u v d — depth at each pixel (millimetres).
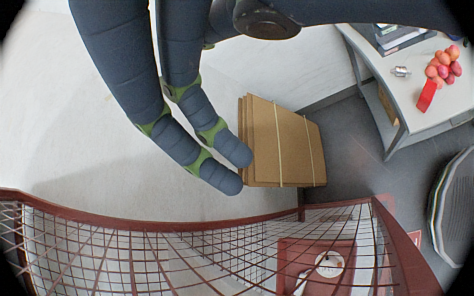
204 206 496
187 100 60
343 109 910
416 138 362
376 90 586
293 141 817
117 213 295
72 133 245
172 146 61
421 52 105
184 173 484
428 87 97
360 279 219
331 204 766
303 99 1000
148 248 317
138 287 234
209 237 465
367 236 274
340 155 878
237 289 113
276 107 834
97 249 210
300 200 974
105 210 272
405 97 175
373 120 704
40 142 154
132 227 279
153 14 390
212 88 696
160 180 419
